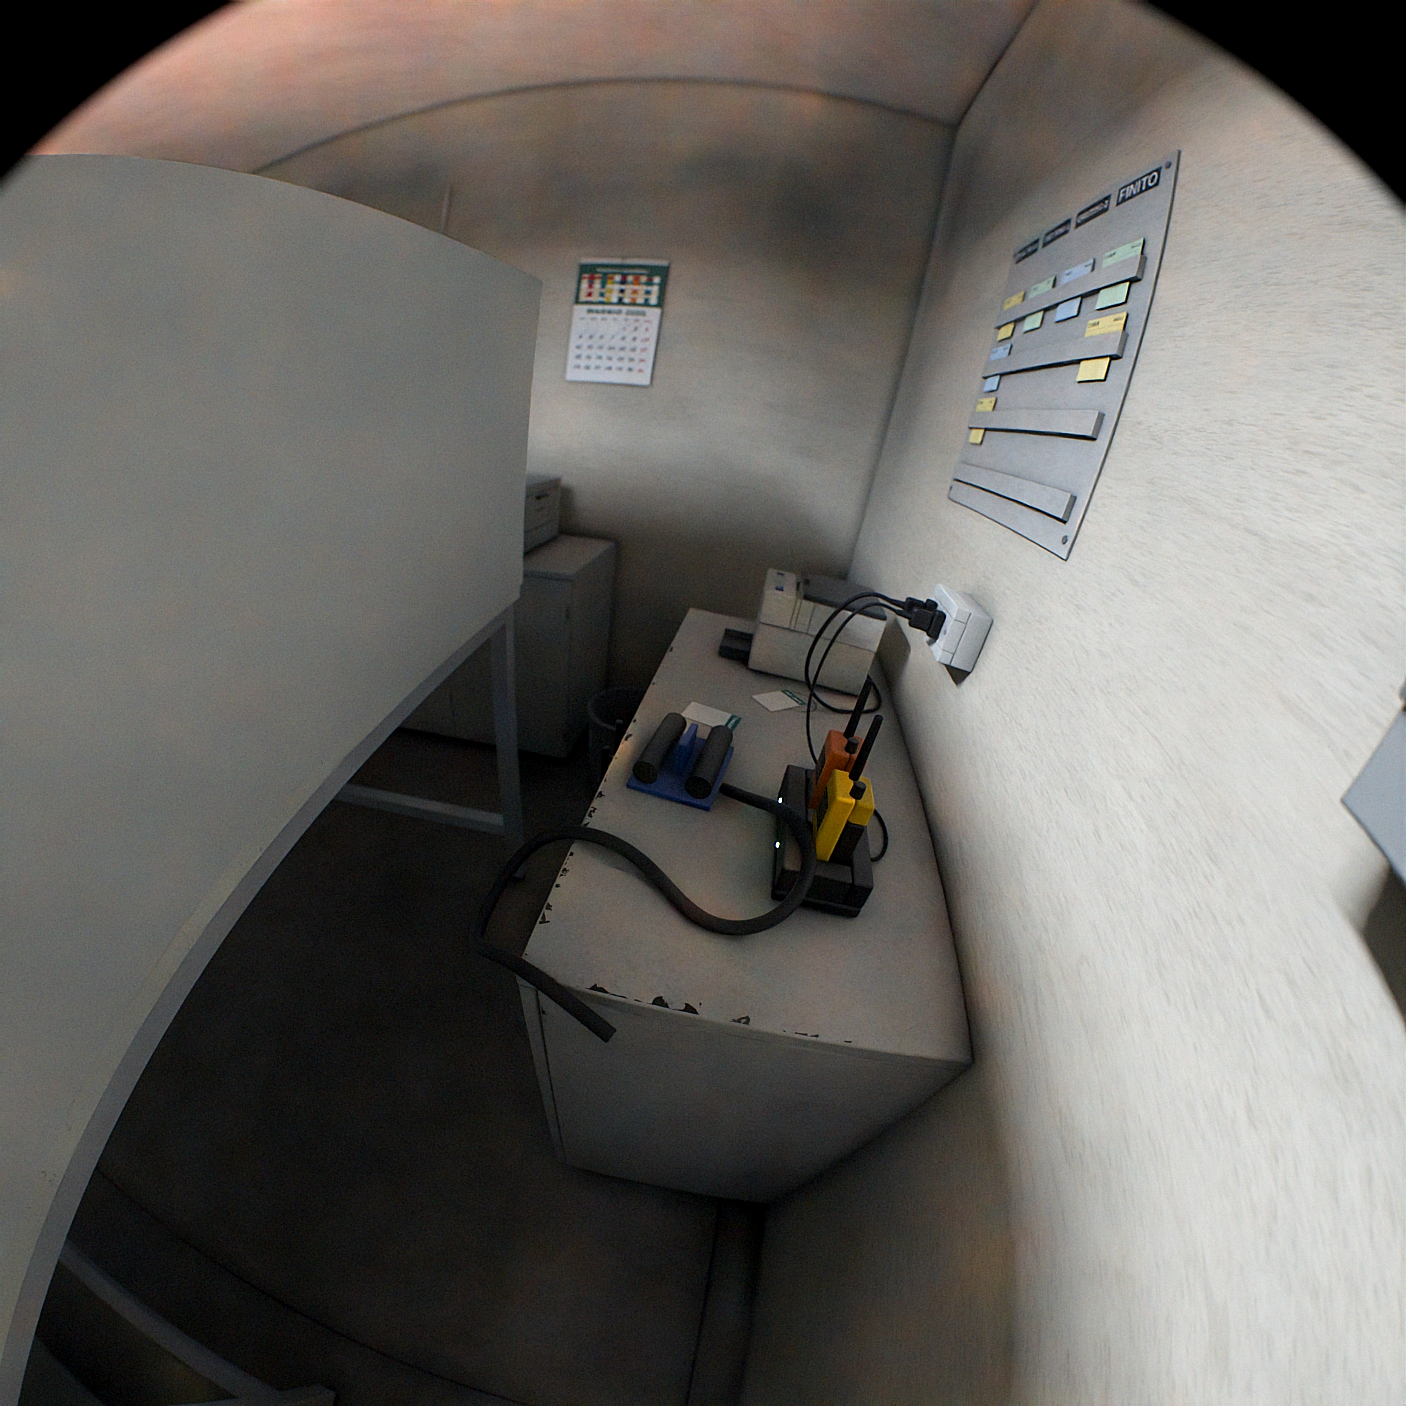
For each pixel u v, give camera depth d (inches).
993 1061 17.34
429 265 14.34
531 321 25.06
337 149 26.03
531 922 58.16
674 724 28.95
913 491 41.47
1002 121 13.98
